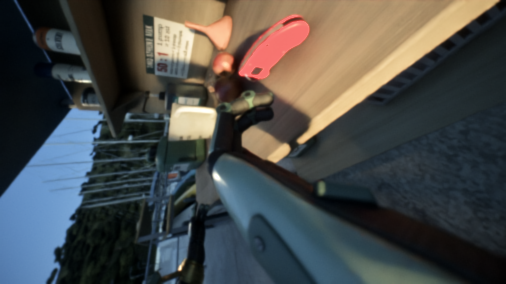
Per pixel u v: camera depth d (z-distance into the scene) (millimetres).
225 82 305
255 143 258
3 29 480
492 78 387
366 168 726
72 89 699
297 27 161
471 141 481
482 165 459
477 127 474
